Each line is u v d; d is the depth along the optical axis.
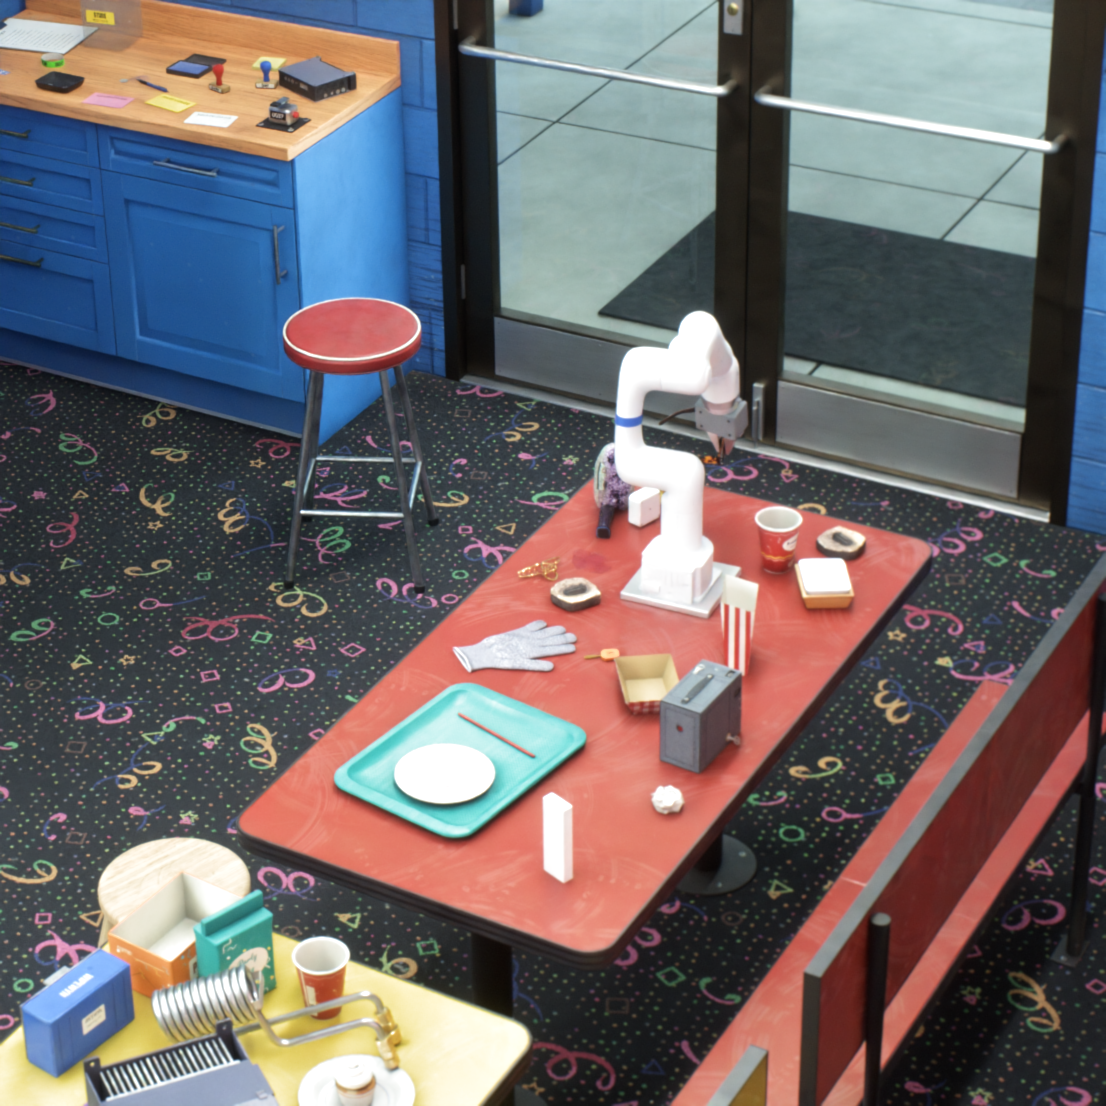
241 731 6.677
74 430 8.057
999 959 5.752
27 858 6.305
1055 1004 5.619
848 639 5.490
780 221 7.354
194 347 7.931
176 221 7.770
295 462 7.797
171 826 6.369
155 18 8.213
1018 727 5.105
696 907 5.975
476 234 7.936
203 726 6.708
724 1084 4.247
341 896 6.101
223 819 6.378
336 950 4.637
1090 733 5.496
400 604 7.115
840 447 7.528
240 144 7.487
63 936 6.053
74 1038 4.558
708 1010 5.686
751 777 5.123
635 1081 5.520
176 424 8.043
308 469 7.335
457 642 5.587
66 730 6.736
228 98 7.738
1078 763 5.564
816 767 6.378
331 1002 4.545
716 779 5.124
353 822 5.095
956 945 5.113
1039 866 6.005
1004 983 5.687
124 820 6.403
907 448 7.410
